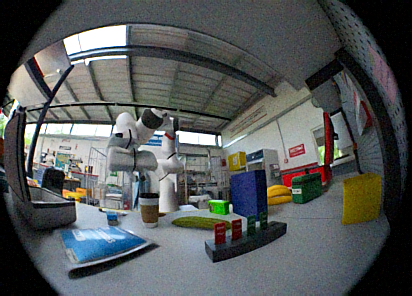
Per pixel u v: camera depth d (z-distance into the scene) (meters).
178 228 0.293
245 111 3.836
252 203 0.333
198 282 0.083
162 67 2.142
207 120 4.628
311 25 0.067
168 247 0.177
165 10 0.092
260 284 0.063
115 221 0.240
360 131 0.177
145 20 0.102
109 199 1.185
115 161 0.285
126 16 0.080
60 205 0.108
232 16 0.109
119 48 1.252
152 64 2.011
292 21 0.082
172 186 0.801
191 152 4.509
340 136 0.690
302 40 0.114
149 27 1.138
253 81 2.294
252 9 0.087
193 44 1.646
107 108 3.048
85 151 2.904
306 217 0.212
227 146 4.701
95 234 0.120
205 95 3.172
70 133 2.715
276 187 0.505
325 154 0.443
